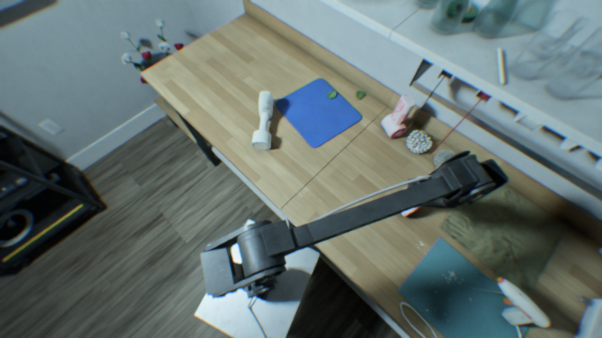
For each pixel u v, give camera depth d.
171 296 1.494
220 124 0.957
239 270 0.483
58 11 1.253
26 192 1.254
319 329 1.413
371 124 0.951
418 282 0.708
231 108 0.991
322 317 1.439
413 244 0.755
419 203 0.416
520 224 0.778
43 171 1.685
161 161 1.897
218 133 0.939
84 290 1.512
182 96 1.021
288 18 1.084
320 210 0.805
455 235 0.765
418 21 0.558
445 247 0.749
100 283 1.529
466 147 0.855
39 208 1.574
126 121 1.888
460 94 0.763
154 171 1.861
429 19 0.560
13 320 1.447
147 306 1.472
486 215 0.791
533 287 0.701
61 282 1.533
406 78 0.862
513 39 0.529
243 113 0.979
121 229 1.673
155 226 1.680
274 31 1.190
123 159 1.908
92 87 1.578
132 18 1.498
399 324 0.668
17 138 1.398
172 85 1.048
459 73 0.501
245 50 1.137
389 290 0.701
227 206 1.736
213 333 1.410
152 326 1.427
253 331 0.813
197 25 1.813
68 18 1.296
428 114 0.881
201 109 0.990
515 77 0.481
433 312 0.675
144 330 1.419
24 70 1.301
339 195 0.826
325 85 1.033
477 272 0.718
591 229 0.735
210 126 0.954
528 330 0.657
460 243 0.754
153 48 1.694
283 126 0.950
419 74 0.649
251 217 1.700
